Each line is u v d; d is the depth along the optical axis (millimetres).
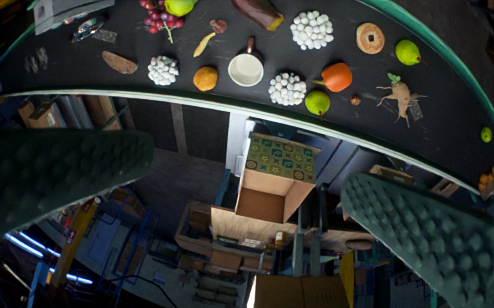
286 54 440
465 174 527
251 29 402
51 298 1127
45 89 602
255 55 416
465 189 1506
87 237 4995
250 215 1001
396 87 381
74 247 1955
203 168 2247
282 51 436
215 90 567
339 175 1061
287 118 561
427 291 2386
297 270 914
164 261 4836
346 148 959
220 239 1525
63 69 523
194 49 466
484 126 300
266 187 1074
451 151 481
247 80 483
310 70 460
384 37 318
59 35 377
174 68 475
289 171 699
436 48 259
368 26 297
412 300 2743
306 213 1080
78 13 185
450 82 301
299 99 486
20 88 607
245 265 2623
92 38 423
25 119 955
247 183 1077
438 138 470
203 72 471
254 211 1020
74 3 157
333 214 1188
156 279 4761
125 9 355
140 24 403
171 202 3258
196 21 398
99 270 4364
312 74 467
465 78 251
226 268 2551
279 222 992
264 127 891
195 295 4549
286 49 429
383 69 388
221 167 2166
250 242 1472
